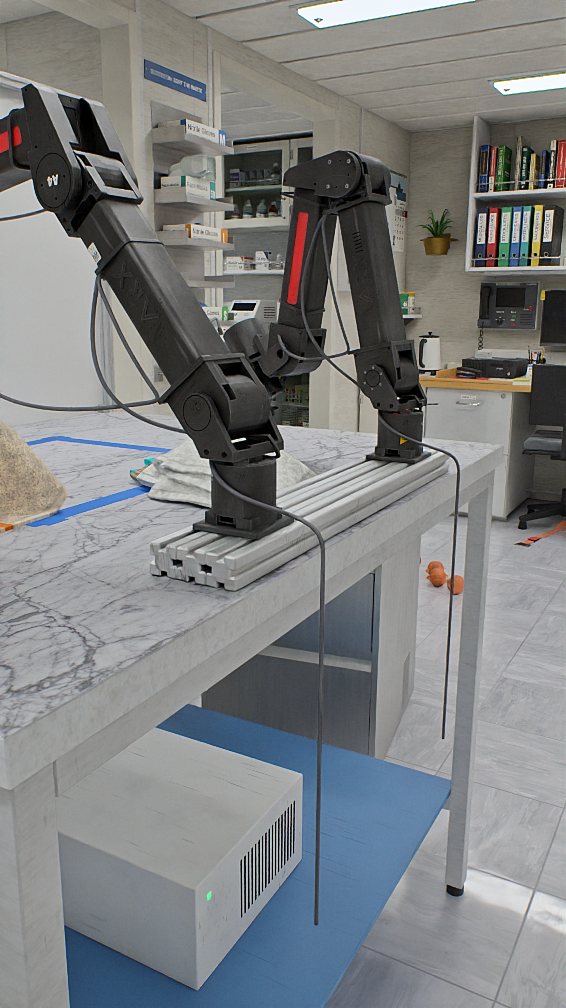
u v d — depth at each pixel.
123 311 2.810
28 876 0.484
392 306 1.057
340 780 1.552
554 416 3.882
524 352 4.621
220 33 3.008
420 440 1.075
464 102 4.000
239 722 1.765
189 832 1.146
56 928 0.513
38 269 1.569
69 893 1.163
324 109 3.756
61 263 1.620
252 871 1.173
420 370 4.579
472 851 1.698
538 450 4.009
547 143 4.383
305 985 1.084
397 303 1.067
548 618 2.970
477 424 4.211
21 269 1.532
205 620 0.608
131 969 1.108
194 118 2.929
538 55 3.245
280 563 0.729
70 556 0.758
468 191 4.638
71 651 0.551
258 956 1.132
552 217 4.209
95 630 0.586
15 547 0.785
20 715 0.465
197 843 1.123
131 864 1.085
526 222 4.277
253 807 1.204
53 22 2.803
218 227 3.126
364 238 1.038
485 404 4.169
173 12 2.763
